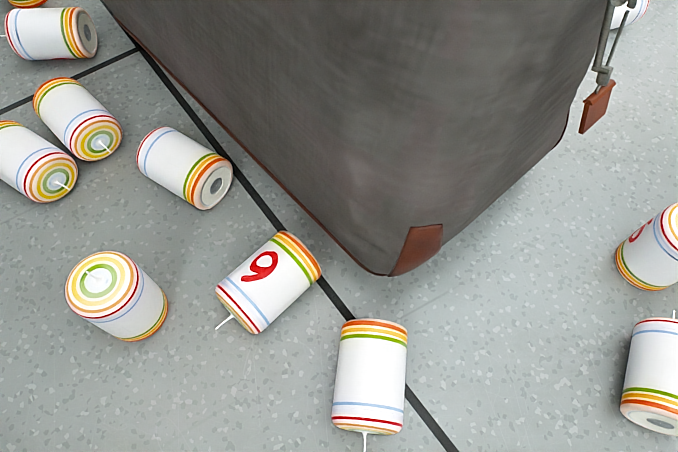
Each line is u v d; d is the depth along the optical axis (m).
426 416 0.373
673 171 0.482
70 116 0.439
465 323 0.407
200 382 0.383
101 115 0.446
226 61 0.367
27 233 0.442
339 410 0.333
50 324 0.403
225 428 0.367
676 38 0.570
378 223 0.346
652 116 0.514
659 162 0.487
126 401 0.375
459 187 0.313
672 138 0.501
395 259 0.366
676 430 0.345
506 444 0.364
